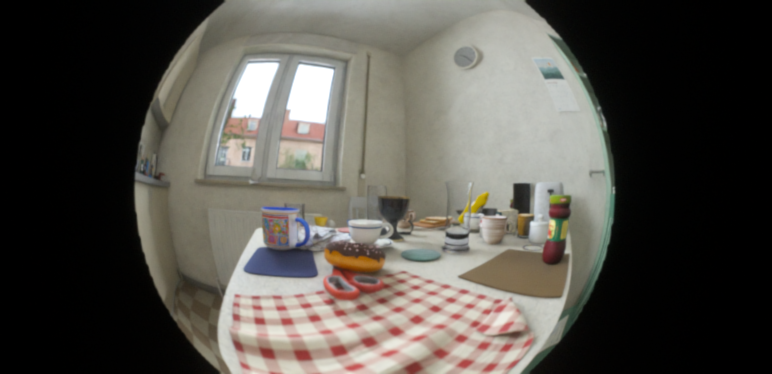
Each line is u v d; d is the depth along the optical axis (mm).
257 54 1114
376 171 1577
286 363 65
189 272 661
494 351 64
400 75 1750
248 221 1000
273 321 121
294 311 153
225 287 892
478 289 204
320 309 169
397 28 1257
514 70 673
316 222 602
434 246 478
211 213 852
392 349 102
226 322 78
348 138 1463
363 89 1534
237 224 959
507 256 307
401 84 1747
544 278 147
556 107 450
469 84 1050
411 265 337
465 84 1082
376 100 1596
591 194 227
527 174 732
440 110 1332
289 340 93
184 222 734
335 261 263
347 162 1456
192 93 660
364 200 1398
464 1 557
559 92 367
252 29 810
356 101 1500
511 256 300
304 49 1290
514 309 103
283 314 140
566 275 98
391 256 397
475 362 61
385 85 1650
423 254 389
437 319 149
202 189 875
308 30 1199
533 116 647
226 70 871
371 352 102
